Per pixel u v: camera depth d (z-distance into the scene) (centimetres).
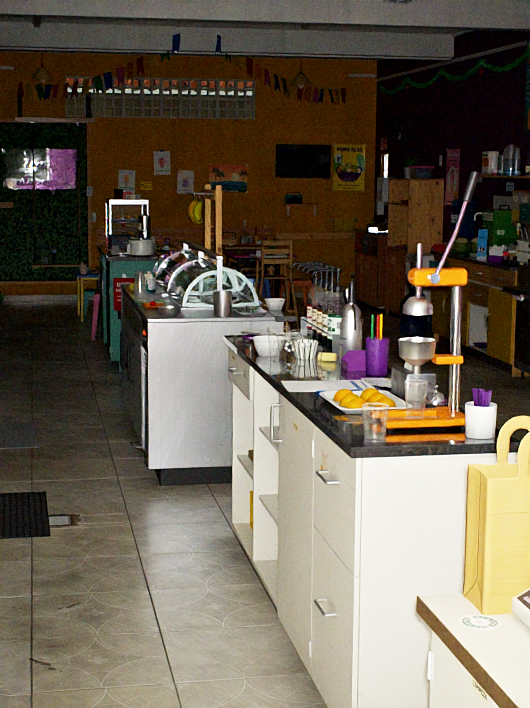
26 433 787.3
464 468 335.8
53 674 414.8
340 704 352.9
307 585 393.5
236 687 405.5
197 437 658.4
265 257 1318.3
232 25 1251.3
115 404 888.7
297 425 403.7
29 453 735.3
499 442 219.6
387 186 1542.9
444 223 1359.7
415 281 348.6
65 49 1254.9
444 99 1351.7
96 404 888.1
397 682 341.4
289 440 417.2
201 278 688.0
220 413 658.8
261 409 494.1
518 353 1001.2
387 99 1567.8
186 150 1583.3
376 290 1452.6
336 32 1292.0
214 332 651.9
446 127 1347.0
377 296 1452.7
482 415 337.1
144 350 684.4
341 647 350.4
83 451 741.0
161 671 418.0
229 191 1600.8
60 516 602.6
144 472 691.1
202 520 597.5
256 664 424.5
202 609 476.9
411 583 337.9
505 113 1178.6
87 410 865.9
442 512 336.5
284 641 445.4
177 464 658.6
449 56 1317.5
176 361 650.4
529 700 178.9
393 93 1541.3
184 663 424.9
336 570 354.6
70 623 461.5
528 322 979.7
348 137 1618.9
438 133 1373.8
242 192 1604.1
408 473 333.1
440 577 339.2
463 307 1121.0
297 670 419.8
